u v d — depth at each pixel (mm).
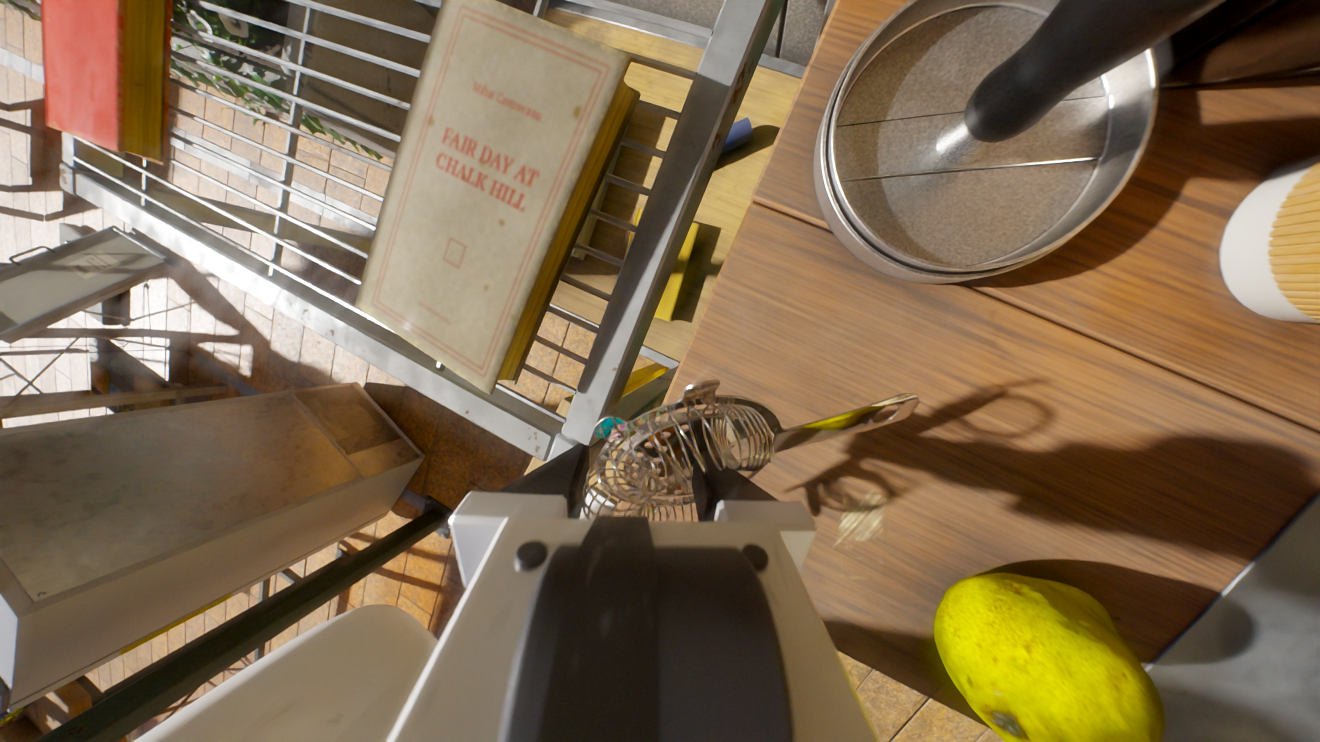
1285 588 141
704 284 683
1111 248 139
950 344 159
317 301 252
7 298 1274
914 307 160
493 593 55
